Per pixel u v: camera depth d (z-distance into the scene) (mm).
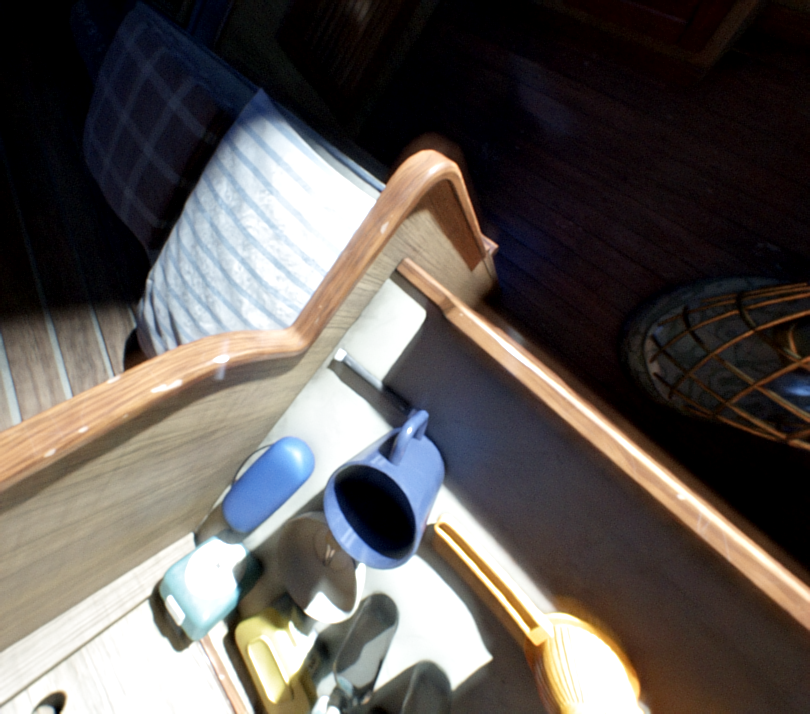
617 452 185
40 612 272
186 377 178
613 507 215
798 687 179
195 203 399
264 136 375
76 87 786
